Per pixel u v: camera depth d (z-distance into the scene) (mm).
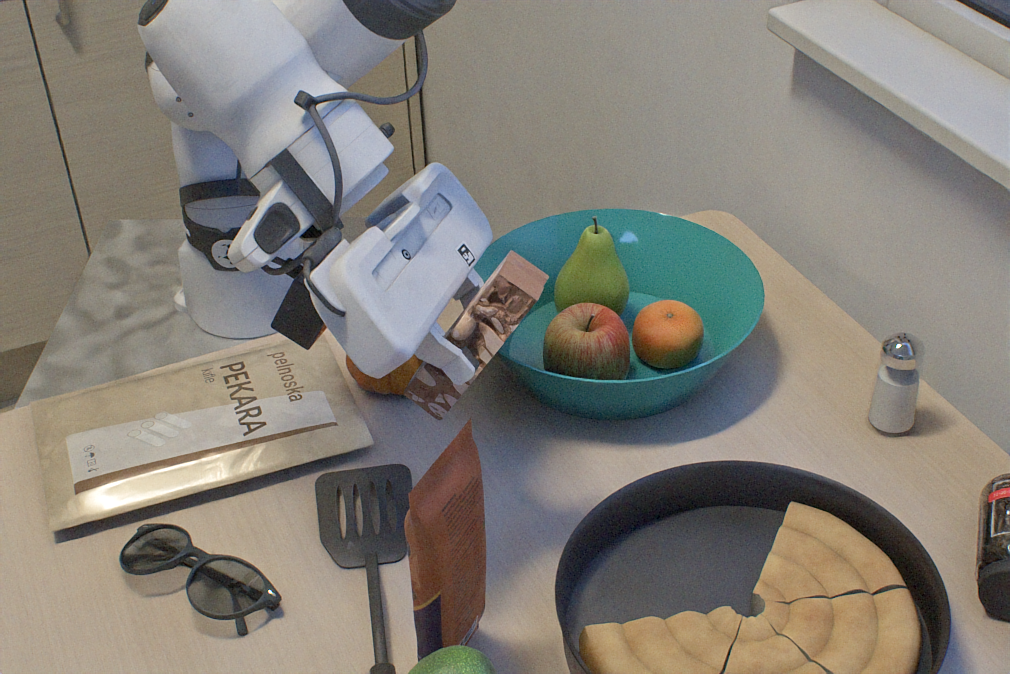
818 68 1270
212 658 981
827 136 1288
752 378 1206
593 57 1701
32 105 2074
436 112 2318
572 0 1711
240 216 1536
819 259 1360
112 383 1215
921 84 1128
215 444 1124
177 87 897
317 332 961
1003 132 1060
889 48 1183
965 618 983
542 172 1960
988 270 1131
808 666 916
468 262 980
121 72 2104
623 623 986
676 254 1287
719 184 1501
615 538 1052
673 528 1059
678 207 1605
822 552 994
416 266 927
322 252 875
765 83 1360
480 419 1177
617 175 1733
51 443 1146
